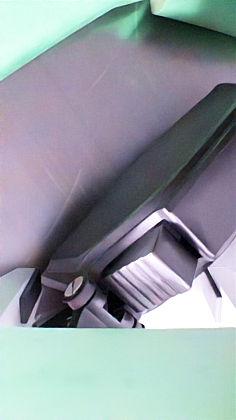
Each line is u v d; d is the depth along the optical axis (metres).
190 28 0.219
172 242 0.166
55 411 0.067
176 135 0.193
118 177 0.217
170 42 0.217
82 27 0.206
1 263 0.207
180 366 0.079
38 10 0.181
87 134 0.212
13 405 0.068
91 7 0.188
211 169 0.168
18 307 0.163
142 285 0.168
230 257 0.235
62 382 0.074
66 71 0.207
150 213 0.170
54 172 0.209
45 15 0.182
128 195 0.185
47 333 0.092
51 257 0.200
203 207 0.168
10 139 0.203
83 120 0.211
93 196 0.215
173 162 0.176
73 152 0.211
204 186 0.168
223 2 0.200
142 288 0.168
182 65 0.220
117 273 0.168
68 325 0.172
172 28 0.217
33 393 0.071
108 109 0.213
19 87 0.202
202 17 0.202
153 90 0.217
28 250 0.209
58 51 0.205
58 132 0.208
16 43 0.182
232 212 0.171
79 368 0.079
